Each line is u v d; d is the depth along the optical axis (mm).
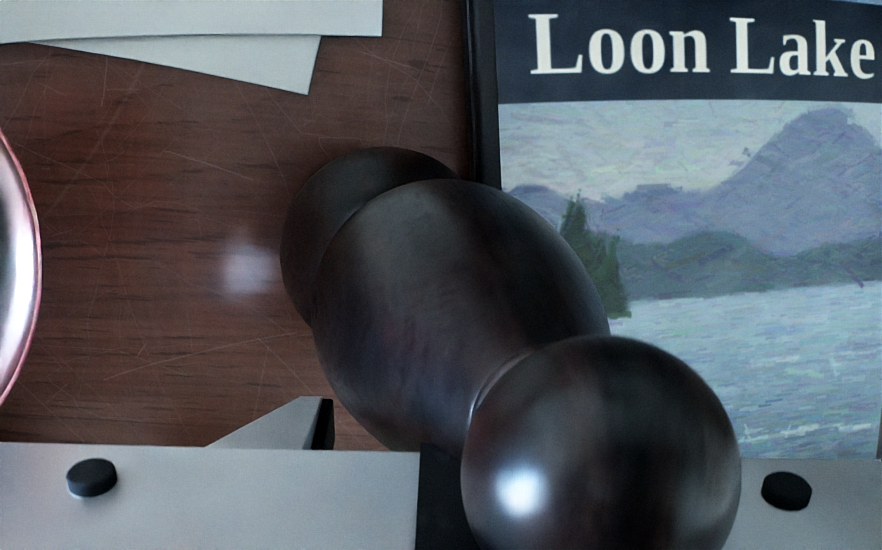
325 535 99
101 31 210
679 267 248
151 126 223
